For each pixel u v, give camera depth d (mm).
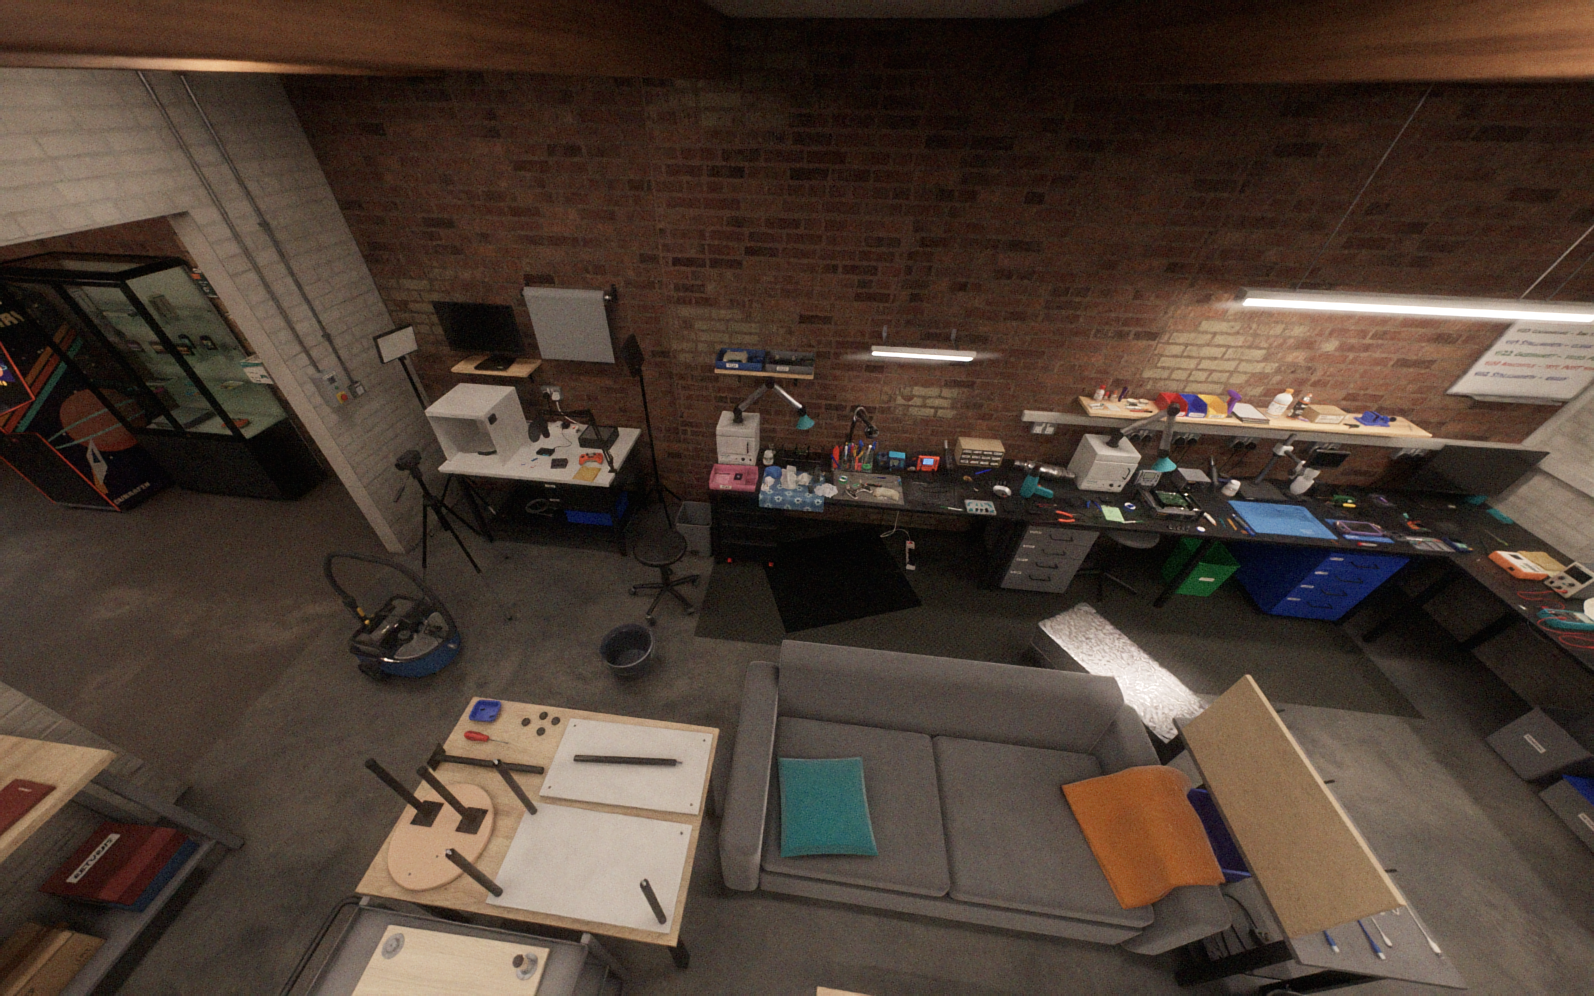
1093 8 1723
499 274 3237
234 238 2565
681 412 3728
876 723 2438
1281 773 1658
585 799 1857
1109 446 3210
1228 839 2223
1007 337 3092
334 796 2554
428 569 3745
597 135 2689
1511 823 2514
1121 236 2685
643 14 1369
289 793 2562
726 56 2334
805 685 2335
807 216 2811
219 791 2566
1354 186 2437
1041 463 3399
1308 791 1567
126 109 2137
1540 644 2980
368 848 2383
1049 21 2098
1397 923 1617
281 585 3613
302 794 2559
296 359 2920
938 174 2613
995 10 2001
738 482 3352
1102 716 2201
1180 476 3340
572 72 1046
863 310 3097
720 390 3572
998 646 3279
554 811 1798
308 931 2148
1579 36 567
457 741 2031
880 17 2249
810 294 3075
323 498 4366
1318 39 883
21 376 3565
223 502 4312
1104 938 2020
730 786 2021
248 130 2583
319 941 1471
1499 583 2738
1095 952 2122
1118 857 1957
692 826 1807
